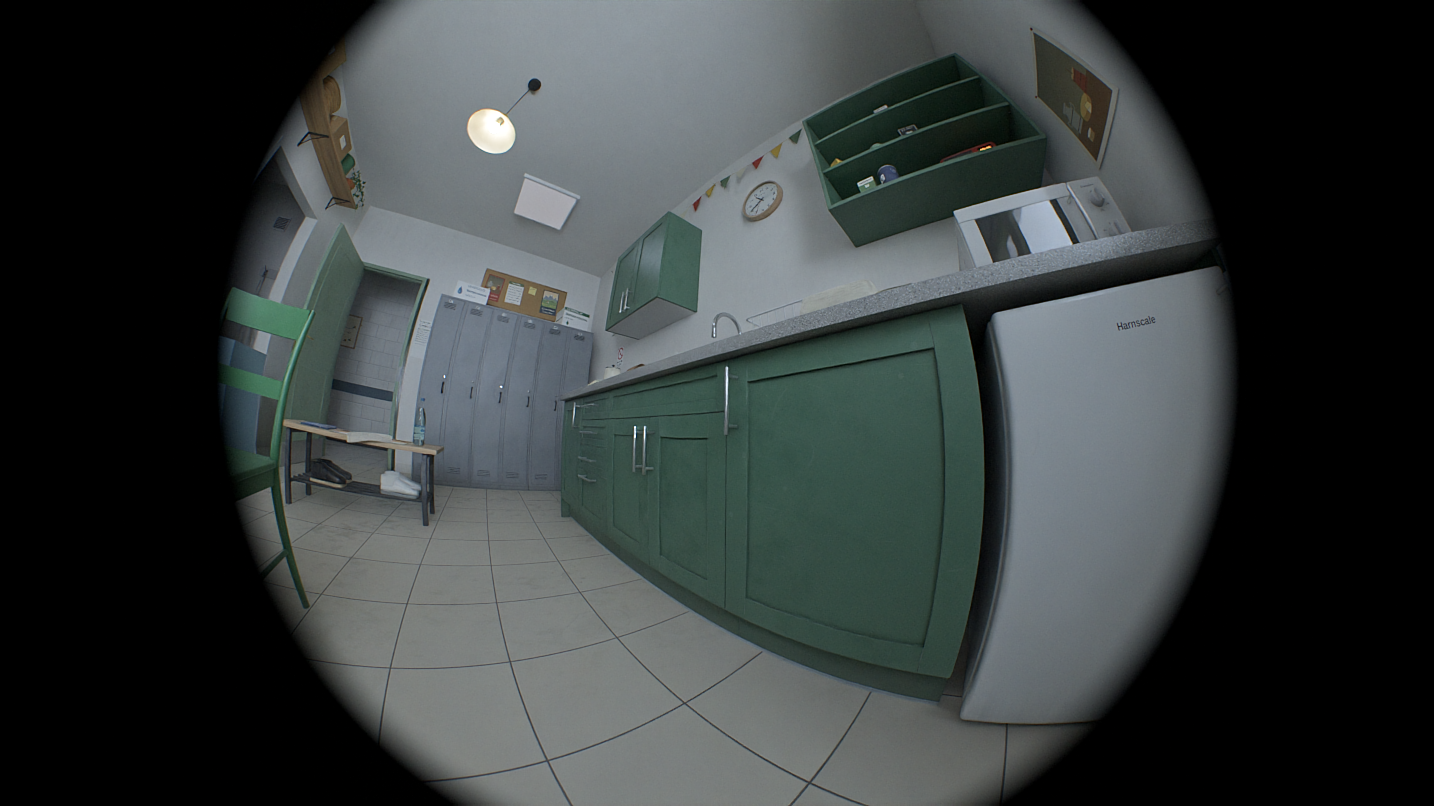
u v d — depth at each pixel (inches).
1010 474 11.91
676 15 31.59
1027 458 10.90
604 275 141.96
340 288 40.25
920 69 26.18
